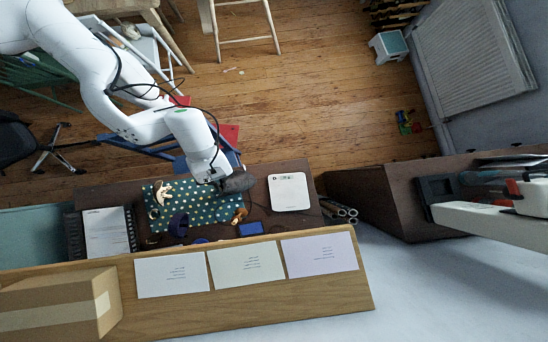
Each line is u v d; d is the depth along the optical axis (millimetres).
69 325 360
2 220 724
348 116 1662
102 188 852
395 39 1588
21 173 1622
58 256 874
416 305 416
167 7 1768
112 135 683
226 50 1725
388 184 716
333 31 1740
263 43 1730
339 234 430
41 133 1655
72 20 294
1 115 1075
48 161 1631
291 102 1676
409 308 410
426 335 343
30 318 361
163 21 1755
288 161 861
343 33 1737
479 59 1153
